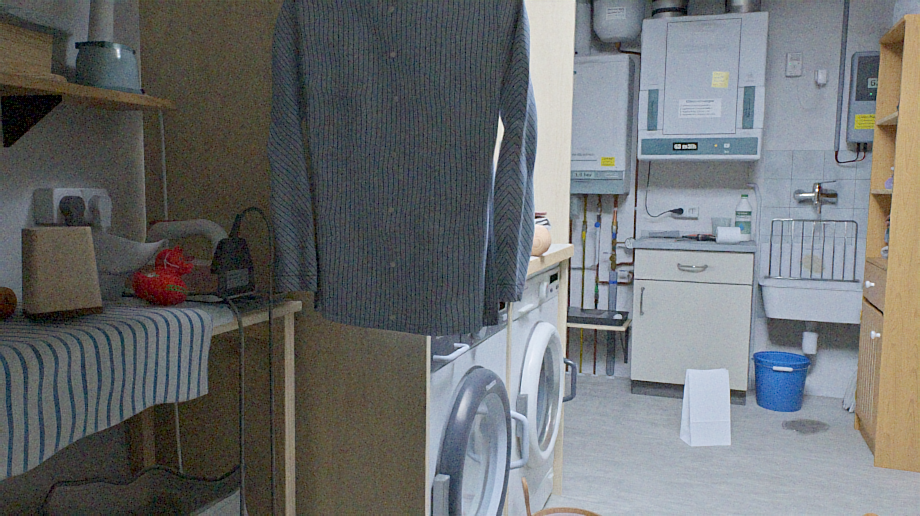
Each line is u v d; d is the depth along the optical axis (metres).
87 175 1.454
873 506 2.651
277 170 1.358
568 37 2.535
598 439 3.294
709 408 3.241
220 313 1.212
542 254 2.192
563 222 2.598
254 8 1.453
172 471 1.495
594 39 4.270
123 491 1.452
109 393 0.980
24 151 1.324
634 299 3.913
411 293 1.305
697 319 3.818
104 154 1.491
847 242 3.936
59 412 0.902
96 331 0.971
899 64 3.297
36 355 0.874
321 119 1.331
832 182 3.933
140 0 1.538
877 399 3.019
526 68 1.192
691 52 3.726
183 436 1.604
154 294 1.178
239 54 1.473
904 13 3.027
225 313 1.222
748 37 3.640
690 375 3.242
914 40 2.848
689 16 3.723
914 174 2.887
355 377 1.454
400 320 1.319
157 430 1.626
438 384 1.534
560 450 2.676
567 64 2.544
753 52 3.639
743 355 3.761
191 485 1.482
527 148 1.225
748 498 2.696
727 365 3.790
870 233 3.392
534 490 2.401
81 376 0.935
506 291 1.228
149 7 1.532
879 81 3.327
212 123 1.508
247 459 1.555
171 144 1.546
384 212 1.301
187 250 1.557
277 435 1.441
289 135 1.343
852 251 3.923
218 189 1.518
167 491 1.497
